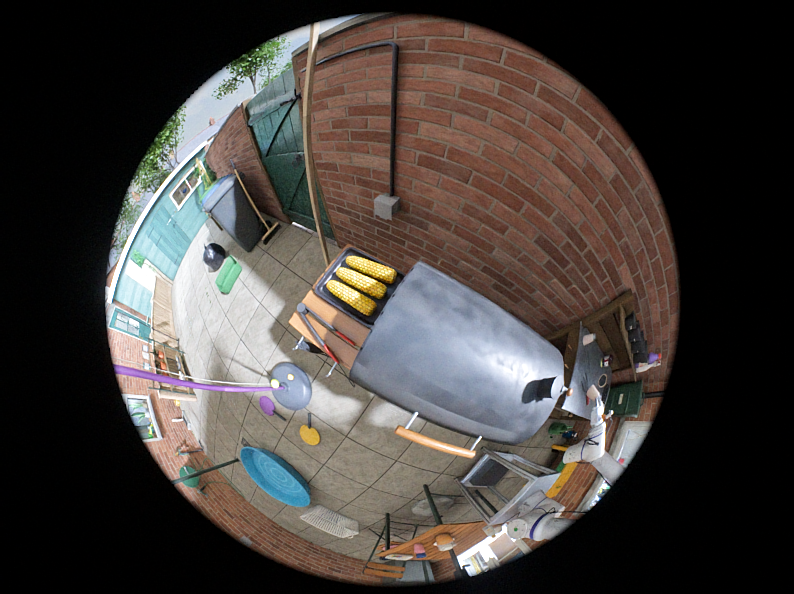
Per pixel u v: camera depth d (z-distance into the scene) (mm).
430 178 610
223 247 1763
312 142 619
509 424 311
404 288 412
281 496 524
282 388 1044
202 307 1405
